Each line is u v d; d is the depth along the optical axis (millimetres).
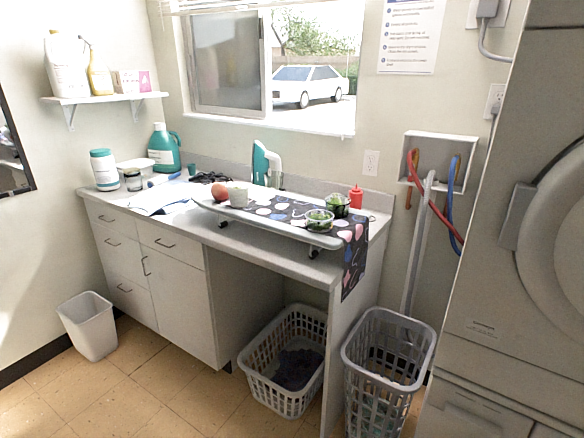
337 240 1062
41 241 1694
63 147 1675
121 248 1774
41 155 1605
